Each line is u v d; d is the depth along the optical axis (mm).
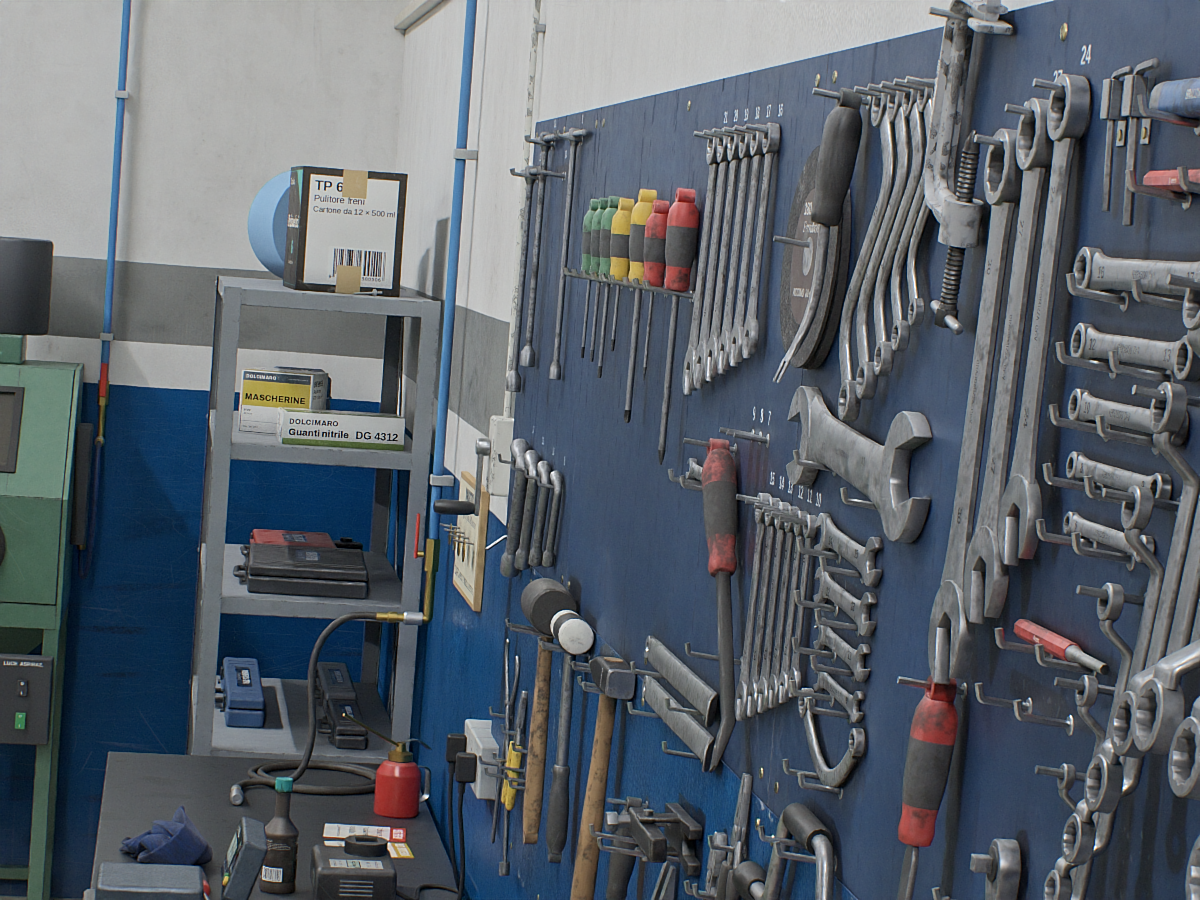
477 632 4565
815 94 2092
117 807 4779
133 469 6918
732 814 2422
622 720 3012
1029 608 1637
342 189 5433
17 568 6282
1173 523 1413
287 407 5479
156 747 6988
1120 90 1520
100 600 6934
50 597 6299
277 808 4260
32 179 6818
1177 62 1449
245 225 6906
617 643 3077
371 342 6979
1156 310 1457
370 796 5030
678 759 2683
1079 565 1553
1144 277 1452
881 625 1967
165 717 6985
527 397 3981
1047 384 1630
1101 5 1576
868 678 1993
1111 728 1292
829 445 2102
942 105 1825
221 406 5293
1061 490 1592
